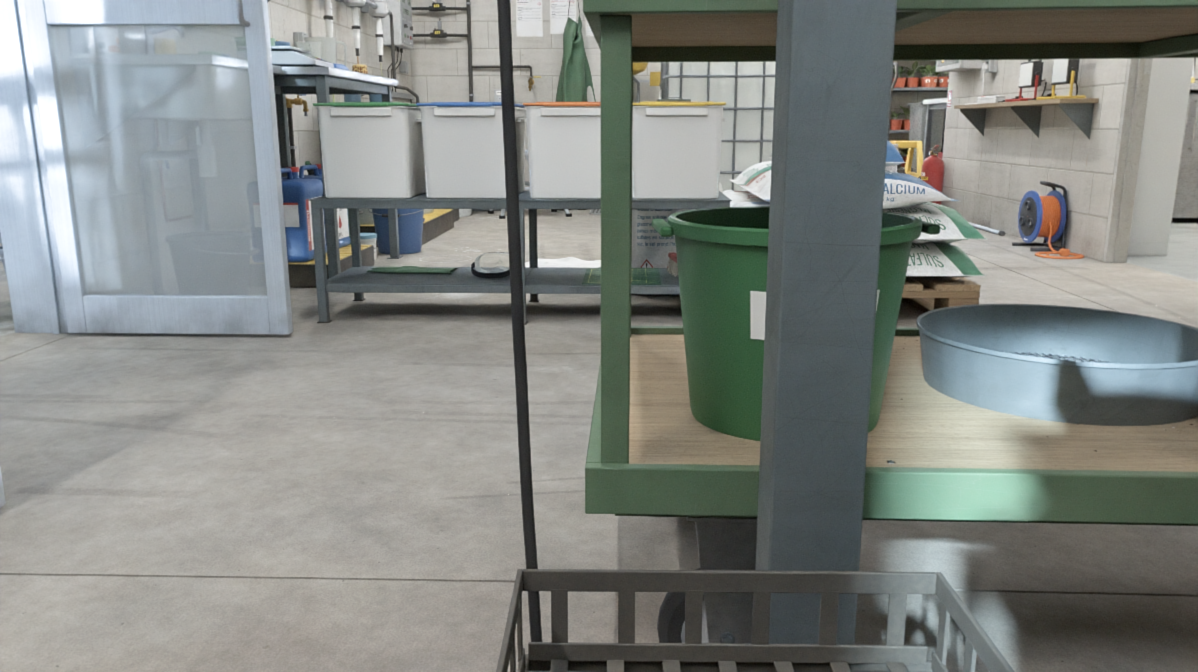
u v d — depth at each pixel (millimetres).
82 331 2959
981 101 5684
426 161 3065
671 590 656
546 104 2988
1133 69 4305
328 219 3709
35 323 3010
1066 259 4611
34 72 2786
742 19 1131
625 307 934
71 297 2936
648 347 1526
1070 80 4647
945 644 638
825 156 737
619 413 959
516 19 7358
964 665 600
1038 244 5127
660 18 1117
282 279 2895
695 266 1069
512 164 771
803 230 750
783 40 755
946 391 1250
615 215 914
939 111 9347
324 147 3062
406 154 3066
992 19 1145
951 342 1213
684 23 1173
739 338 1044
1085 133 4661
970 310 1449
